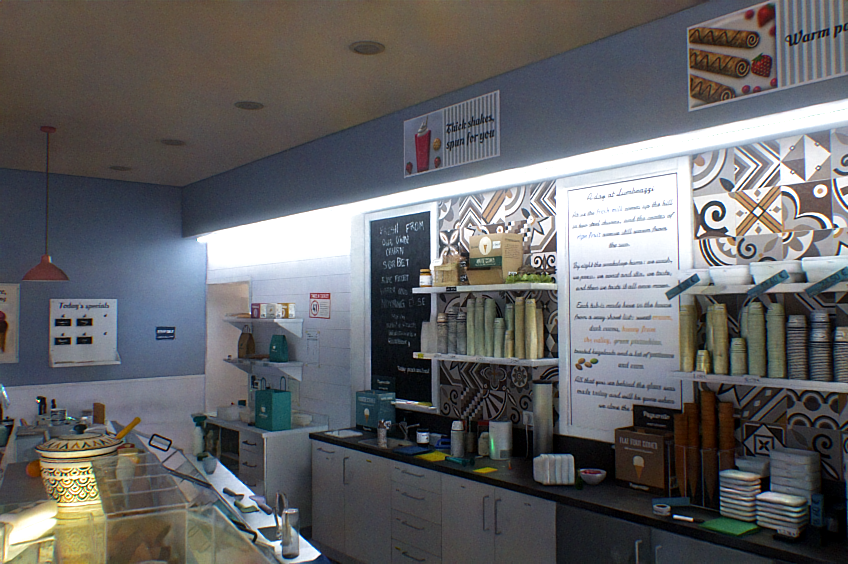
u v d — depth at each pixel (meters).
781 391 3.338
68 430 3.472
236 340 8.122
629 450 3.729
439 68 4.046
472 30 3.498
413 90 4.450
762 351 3.209
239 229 7.014
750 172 3.473
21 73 4.088
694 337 3.575
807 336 3.083
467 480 4.183
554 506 3.685
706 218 3.641
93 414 3.822
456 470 4.221
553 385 4.379
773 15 2.952
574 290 4.259
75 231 7.138
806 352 3.075
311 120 5.138
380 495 4.828
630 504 3.445
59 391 6.988
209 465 4.074
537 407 4.263
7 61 3.891
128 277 7.446
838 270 2.994
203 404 7.898
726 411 3.421
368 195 5.143
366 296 5.865
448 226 5.150
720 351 3.351
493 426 4.476
